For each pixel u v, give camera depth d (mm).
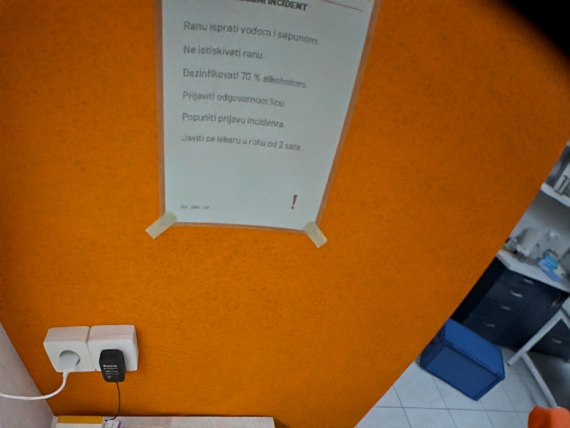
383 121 240
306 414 807
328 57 192
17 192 324
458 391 1995
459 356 1824
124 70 216
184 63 211
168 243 405
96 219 369
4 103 229
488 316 1921
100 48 195
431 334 530
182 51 201
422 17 132
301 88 225
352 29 163
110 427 703
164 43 194
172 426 781
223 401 755
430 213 327
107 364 528
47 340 520
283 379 677
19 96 225
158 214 367
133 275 451
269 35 182
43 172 306
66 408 777
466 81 173
